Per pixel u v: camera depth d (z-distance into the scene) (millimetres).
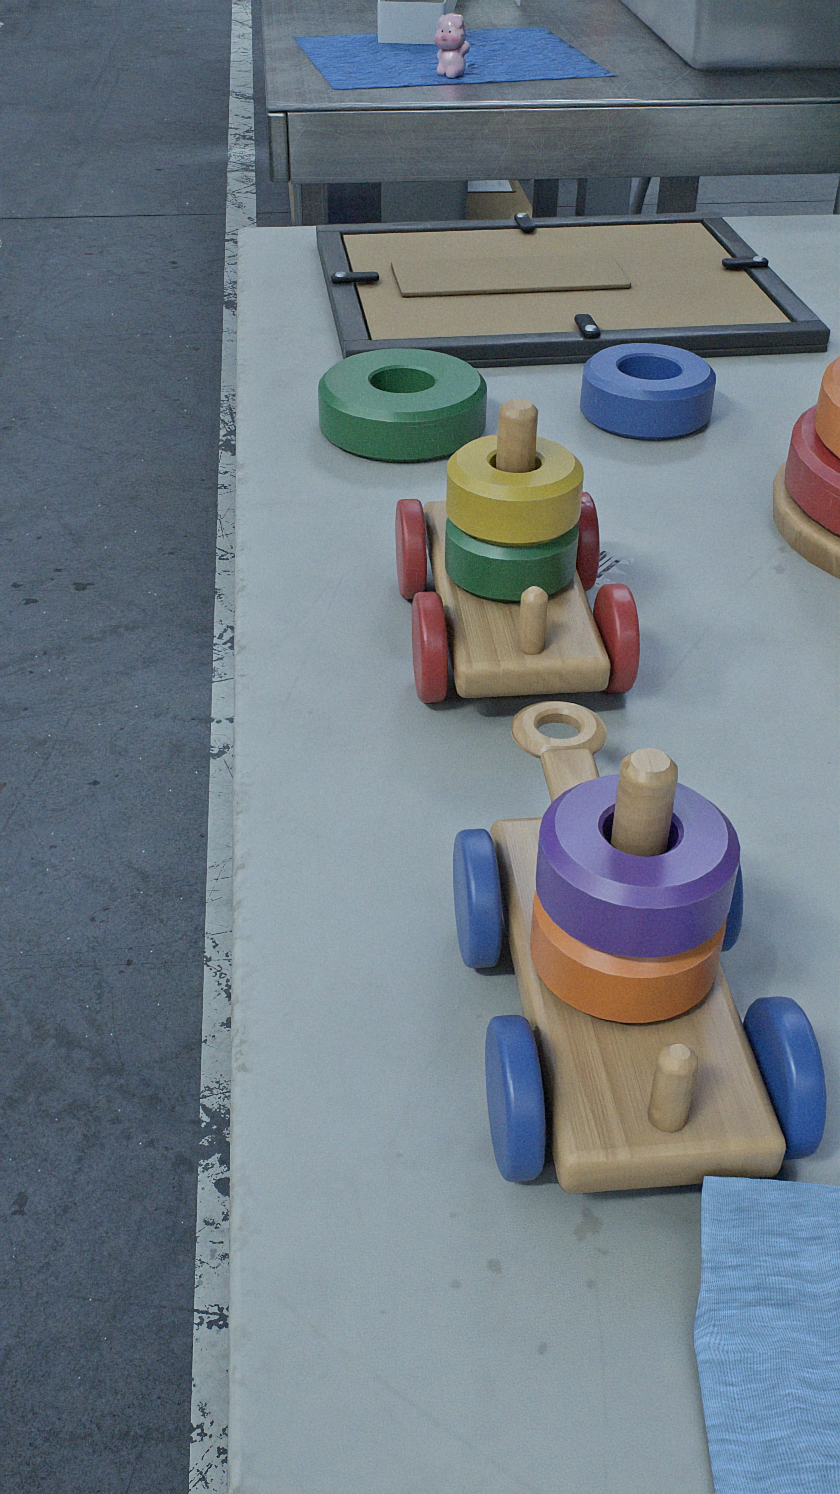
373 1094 316
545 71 884
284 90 841
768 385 627
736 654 457
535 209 2610
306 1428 256
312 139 827
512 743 418
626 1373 265
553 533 421
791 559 506
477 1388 262
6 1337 1161
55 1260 1218
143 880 1596
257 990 340
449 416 554
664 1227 290
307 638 462
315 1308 275
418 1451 253
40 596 2074
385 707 432
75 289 3077
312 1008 336
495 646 416
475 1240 287
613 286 692
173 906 1563
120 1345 1157
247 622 469
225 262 3221
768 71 891
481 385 572
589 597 484
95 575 2123
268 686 440
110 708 1856
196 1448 1091
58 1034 1417
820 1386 259
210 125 4160
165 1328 1169
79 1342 1159
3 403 2606
